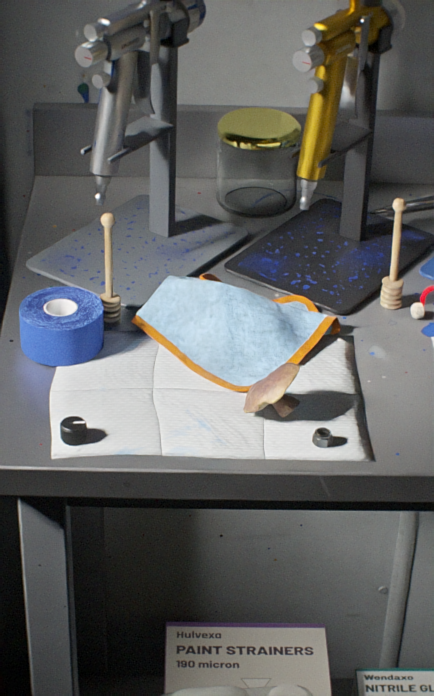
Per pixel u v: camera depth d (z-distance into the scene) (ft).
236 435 3.910
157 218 4.751
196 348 4.226
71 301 4.217
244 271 4.595
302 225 4.860
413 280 4.626
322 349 4.271
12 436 3.883
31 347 4.157
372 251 4.727
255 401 3.907
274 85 5.105
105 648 6.220
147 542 6.249
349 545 6.269
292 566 6.331
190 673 5.739
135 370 4.154
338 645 6.600
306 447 3.874
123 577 6.359
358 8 4.277
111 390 4.069
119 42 4.175
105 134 4.316
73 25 4.972
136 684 6.257
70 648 4.268
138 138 4.441
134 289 4.486
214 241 4.752
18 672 6.685
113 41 4.157
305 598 6.436
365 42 4.313
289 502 4.000
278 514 6.170
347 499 3.837
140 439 3.884
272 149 4.780
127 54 4.236
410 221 4.958
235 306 4.218
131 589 6.398
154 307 4.331
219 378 4.120
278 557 6.302
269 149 4.777
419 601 6.456
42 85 5.095
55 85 5.096
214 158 5.138
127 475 3.787
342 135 4.501
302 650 5.863
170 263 4.625
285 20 4.969
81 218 4.910
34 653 4.278
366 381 4.144
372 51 4.389
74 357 4.151
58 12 4.944
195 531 6.217
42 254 4.654
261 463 3.816
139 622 6.509
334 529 6.218
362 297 4.484
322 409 4.020
